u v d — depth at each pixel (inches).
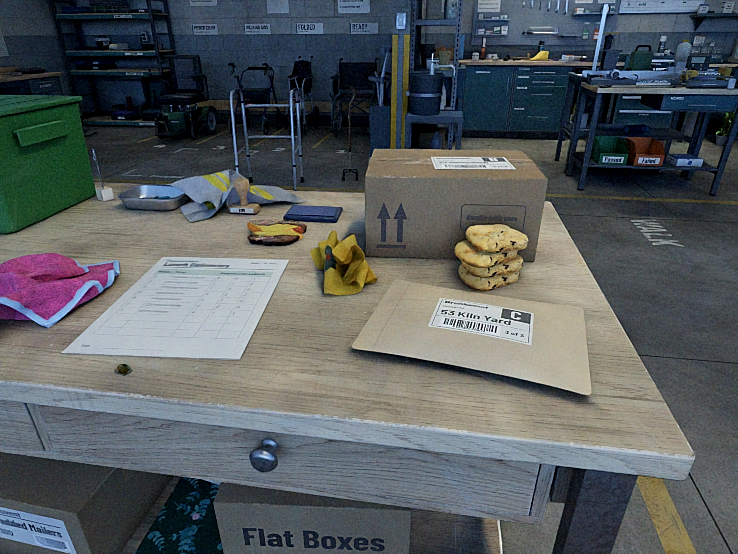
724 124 223.19
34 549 40.55
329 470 23.61
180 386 20.71
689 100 148.31
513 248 27.70
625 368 21.66
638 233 129.68
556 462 18.17
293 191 46.04
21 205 36.92
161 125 247.05
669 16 231.60
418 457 22.29
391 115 173.58
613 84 158.90
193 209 40.90
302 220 38.57
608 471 18.00
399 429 18.69
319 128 273.91
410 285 27.59
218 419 20.03
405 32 161.23
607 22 235.76
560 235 35.79
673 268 110.51
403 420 18.83
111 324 25.07
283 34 262.43
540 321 23.69
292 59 267.37
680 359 79.95
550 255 32.61
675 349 82.46
